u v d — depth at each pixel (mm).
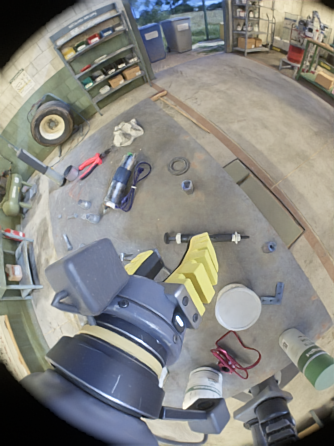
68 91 1447
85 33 815
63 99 1492
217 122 1613
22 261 1231
